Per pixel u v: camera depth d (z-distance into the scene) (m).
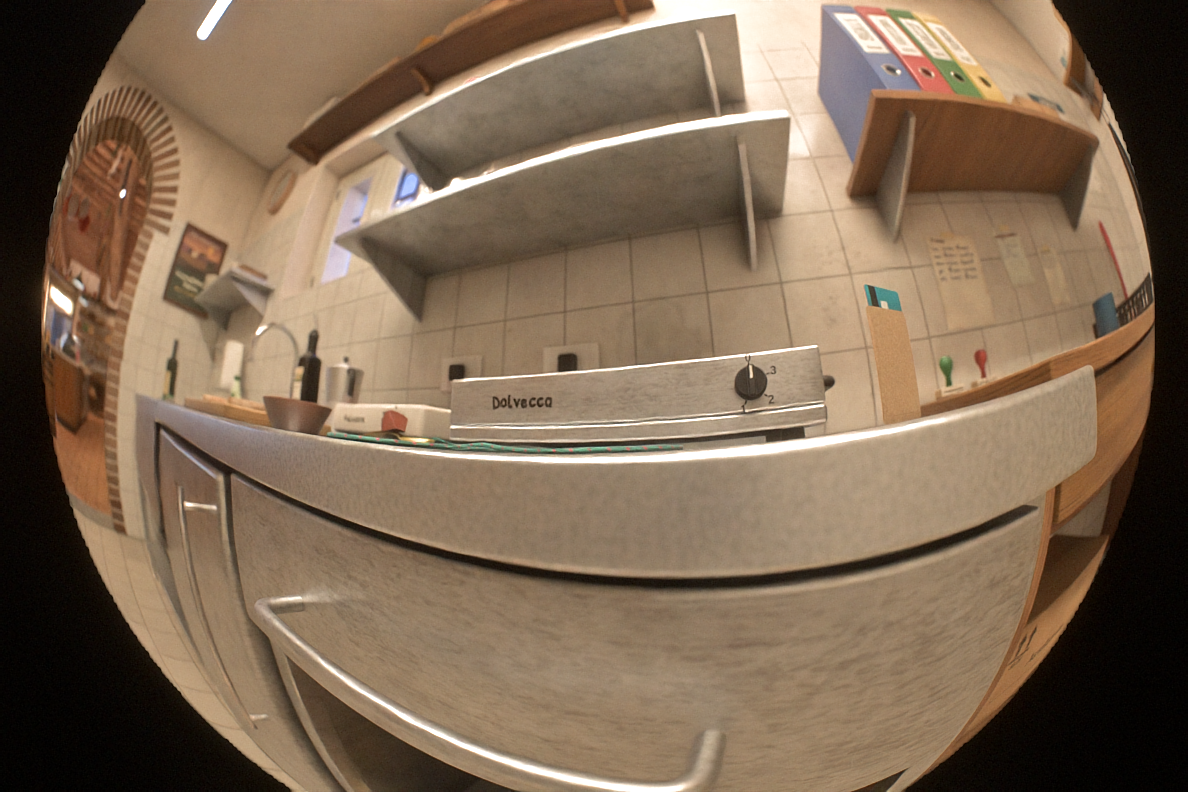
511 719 0.099
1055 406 0.063
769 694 0.079
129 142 0.851
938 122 0.449
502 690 0.105
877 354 0.207
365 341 1.061
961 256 0.583
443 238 0.846
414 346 0.980
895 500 0.083
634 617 0.104
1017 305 0.500
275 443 0.179
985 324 0.529
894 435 0.089
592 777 0.057
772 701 0.077
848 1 0.878
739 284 0.746
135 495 0.797
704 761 0.061
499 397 0.422
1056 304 0.440
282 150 1.932
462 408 0.434
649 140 0.582
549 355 0.828
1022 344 0.477
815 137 0.778
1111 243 0.309
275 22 1.029
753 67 0.900
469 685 0.109
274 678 0.174
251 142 1.757
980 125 0.411
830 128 0.771
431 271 0.999
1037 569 0.114
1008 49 0.576
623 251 0.853
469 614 0.120
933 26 0.438
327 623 0.140
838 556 0.084
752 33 0.948
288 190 1.717
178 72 0.894
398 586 0.134
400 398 0.947
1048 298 0.457
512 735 0.096
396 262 0.923
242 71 1.208
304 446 0.167
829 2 0.901
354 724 0.227
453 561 0.132
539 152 1.039
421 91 1.450
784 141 0.560
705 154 0.609
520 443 0.431
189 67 0.928
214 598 0.201
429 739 0.068
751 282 0.739
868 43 0.481
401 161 1.050
